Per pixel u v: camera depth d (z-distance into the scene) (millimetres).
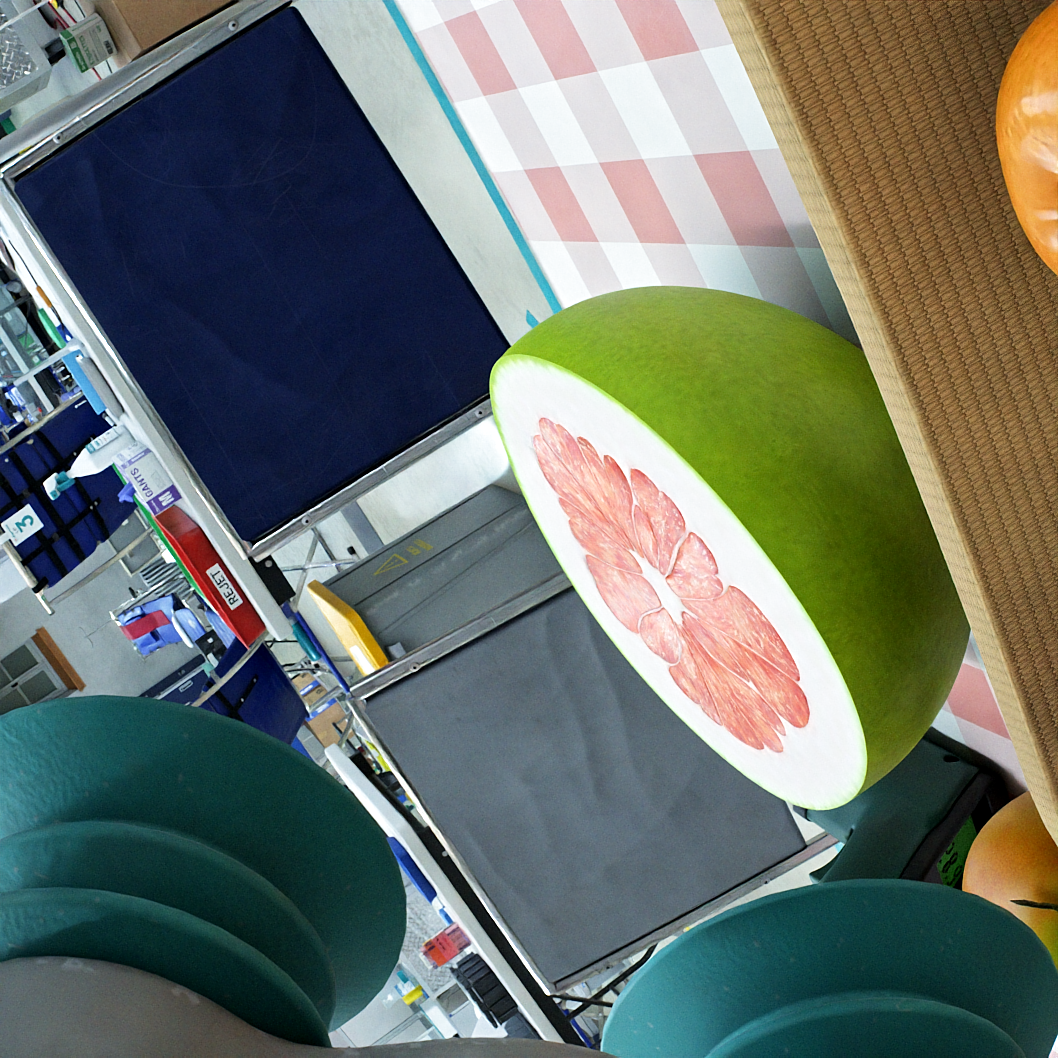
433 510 4849
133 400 3110
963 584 314
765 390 356
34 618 19819
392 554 3845
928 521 357
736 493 344
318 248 1163
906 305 281
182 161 1139
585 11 439
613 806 1269
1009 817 428
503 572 3728
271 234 1157
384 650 3616
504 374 426
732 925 93
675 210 472
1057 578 314
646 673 492
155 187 1141
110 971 73
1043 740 330
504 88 523
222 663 6589
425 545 3798
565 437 414
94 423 6445
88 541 6194
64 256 1143
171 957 76
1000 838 424
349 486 1201
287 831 86
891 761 376
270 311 1168
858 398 364
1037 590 314
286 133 1144
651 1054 97
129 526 13700
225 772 85
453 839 1249
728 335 370
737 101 400
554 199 548
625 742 1248
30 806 84
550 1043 77
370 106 2995
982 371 291
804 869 3694
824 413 355
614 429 377
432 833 4150
